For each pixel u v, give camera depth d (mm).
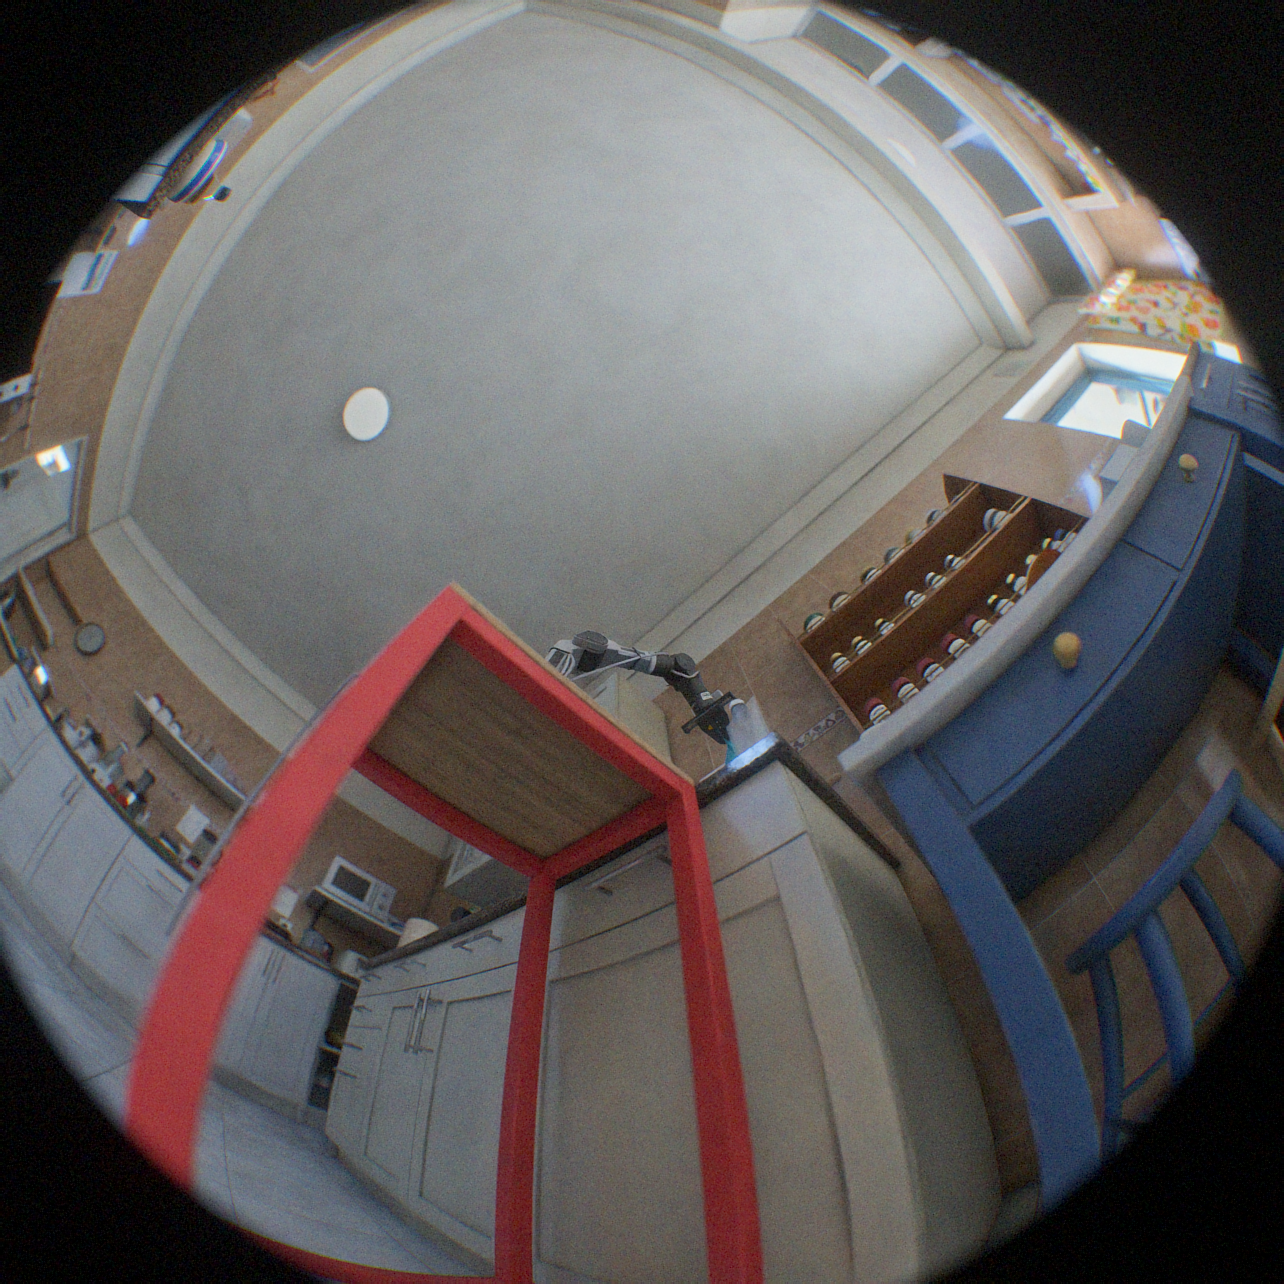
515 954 651
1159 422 178
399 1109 477
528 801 600
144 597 1783
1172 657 208
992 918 212
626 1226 152
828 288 1488
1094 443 747
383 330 1542
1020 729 297
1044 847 358
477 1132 359
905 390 1750
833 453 1971
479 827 618
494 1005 590
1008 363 1342
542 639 2509
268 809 156
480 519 2131
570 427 1911
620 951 503
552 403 1844
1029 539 860
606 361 1744
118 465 1336
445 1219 184
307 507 2000
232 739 2056
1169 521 187
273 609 2317
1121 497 240
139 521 1788
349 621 2398
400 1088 535
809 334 1641
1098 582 274
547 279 1498
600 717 514
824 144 902
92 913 447
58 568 980
